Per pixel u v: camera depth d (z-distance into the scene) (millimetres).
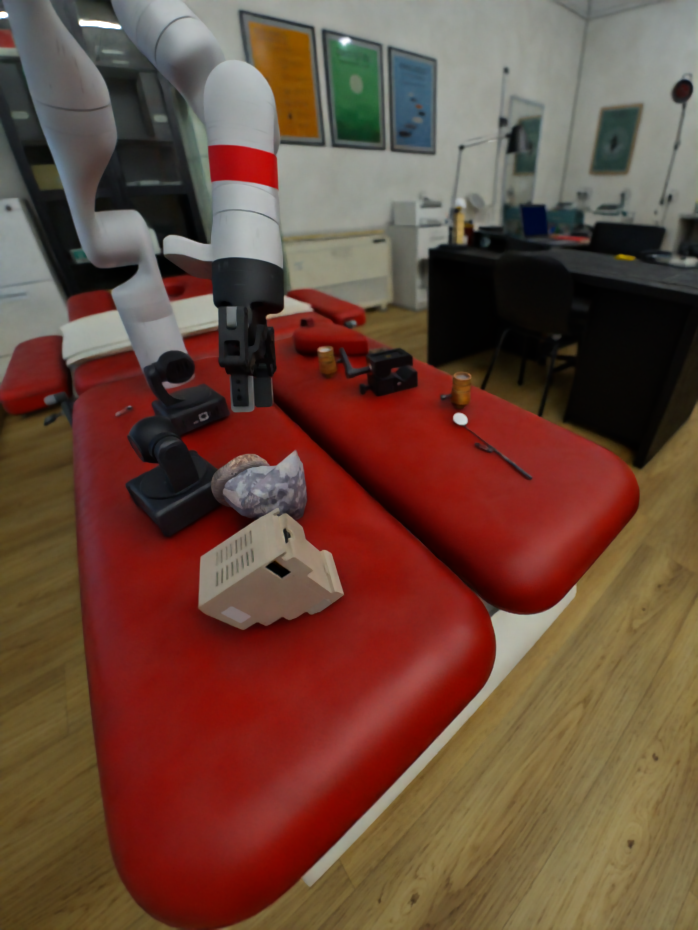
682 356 1267
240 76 337
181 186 2081
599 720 794
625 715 801
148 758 251
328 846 245
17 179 1799
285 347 947
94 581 380
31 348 954
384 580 381
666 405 1367
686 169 3813
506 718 800
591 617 1000
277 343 974
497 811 667
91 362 873
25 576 1069
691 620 987
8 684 814
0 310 1629
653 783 696
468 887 581
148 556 400
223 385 761
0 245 1541
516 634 608
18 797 643
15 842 587
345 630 337
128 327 674
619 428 1647
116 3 325
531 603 398
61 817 626
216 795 236
